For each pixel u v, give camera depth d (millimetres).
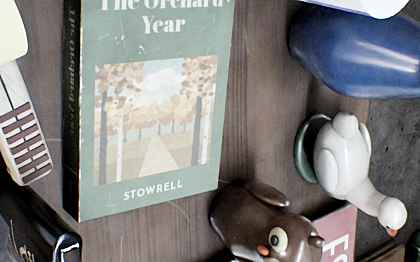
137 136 550
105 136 531
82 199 537
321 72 616
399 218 682
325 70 608
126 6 503
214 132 602
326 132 681
